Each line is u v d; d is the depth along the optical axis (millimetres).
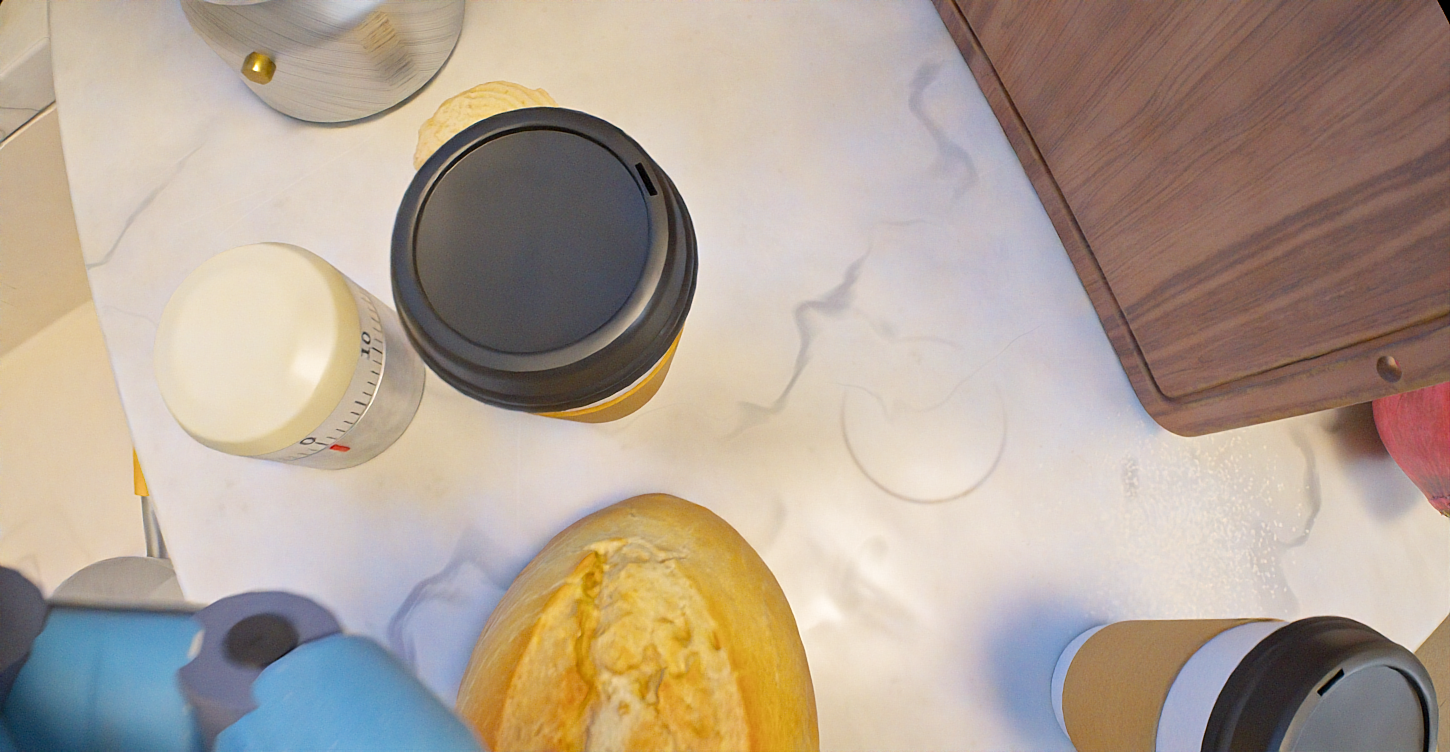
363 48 220
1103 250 232
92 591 355
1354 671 122
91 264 244
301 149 254
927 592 229
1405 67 114
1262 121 154
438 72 262
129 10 266
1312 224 151
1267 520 237
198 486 229
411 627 223
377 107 248
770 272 249
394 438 229
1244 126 160
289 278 181
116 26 265
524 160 141
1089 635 217
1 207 329
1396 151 124
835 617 227
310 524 228
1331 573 233
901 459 238
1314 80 137
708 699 151
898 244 253
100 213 248
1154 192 199
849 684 223
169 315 179
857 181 257
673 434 237
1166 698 155
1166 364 221
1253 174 163
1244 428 243
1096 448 240
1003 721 222
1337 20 125
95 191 250
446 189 140
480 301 136
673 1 270
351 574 225
